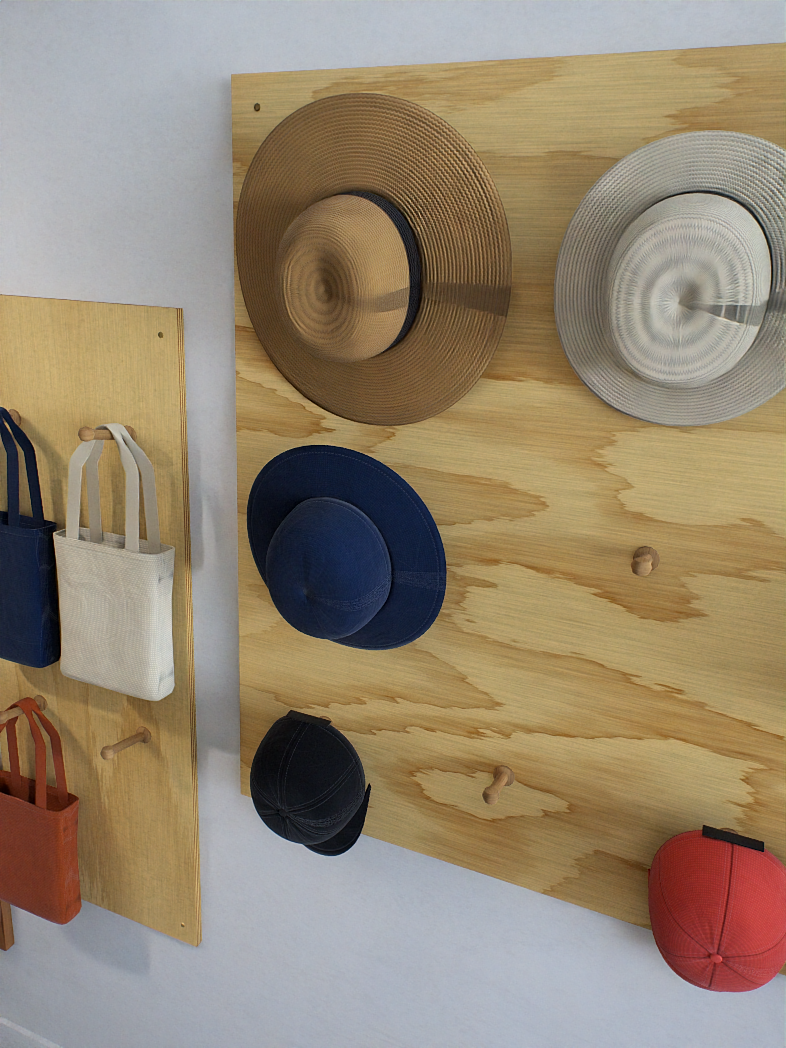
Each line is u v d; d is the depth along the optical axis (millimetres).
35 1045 1817
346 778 1163
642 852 1095
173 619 1322
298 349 1077
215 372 1187
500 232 915
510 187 940
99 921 1635
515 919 1229
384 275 888
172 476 1246
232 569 1270
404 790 1226
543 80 897
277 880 1407
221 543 1265
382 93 970
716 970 958
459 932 1278
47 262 1257
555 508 1018
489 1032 1306
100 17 1112
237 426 1175
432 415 1043
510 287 937
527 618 1072
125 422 1255
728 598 963
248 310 1093
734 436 914
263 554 1163
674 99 853
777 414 891
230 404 1191
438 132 893
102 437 1197
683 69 843
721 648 982
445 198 915
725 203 774
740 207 786
